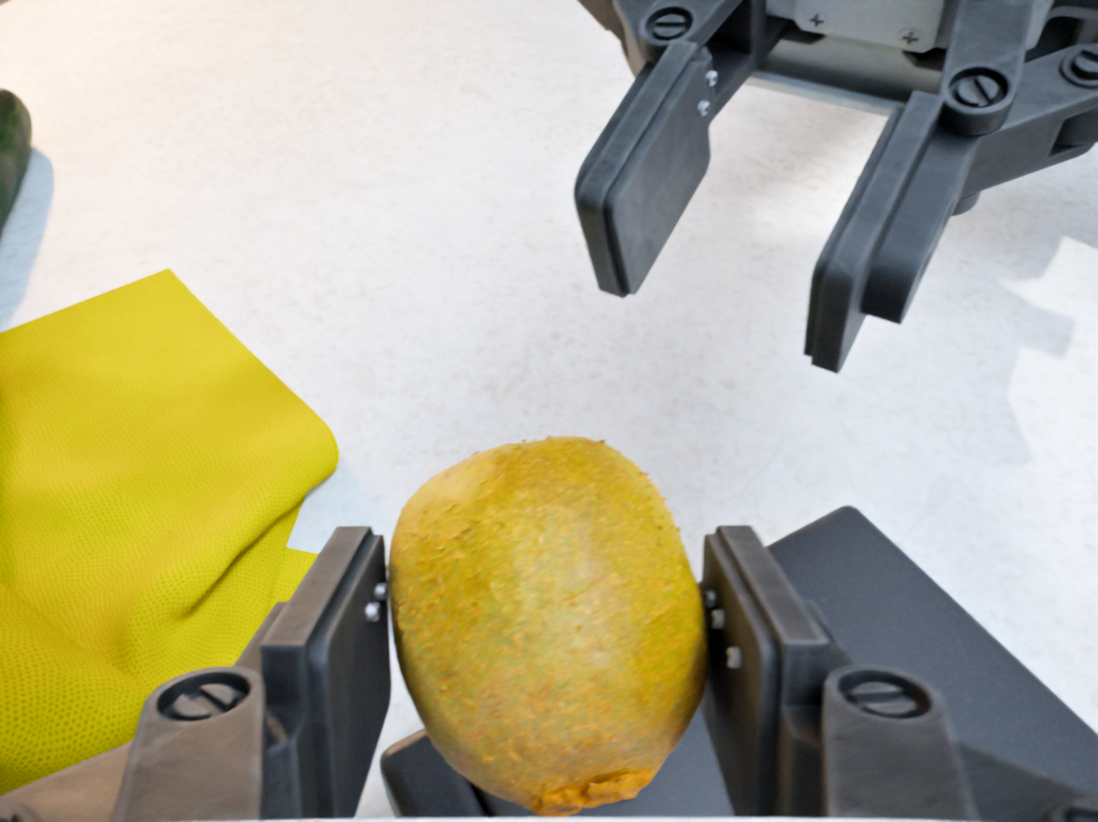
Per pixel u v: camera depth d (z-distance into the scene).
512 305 0.413
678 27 0.166
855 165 0.518
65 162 0.505
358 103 0.567
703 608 0.124
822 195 0.492
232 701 0.090
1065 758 0.227
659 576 0.118
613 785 0.114
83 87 0.578
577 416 0.359
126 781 0.076
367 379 0.373
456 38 0.650
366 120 0.550
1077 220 0.477
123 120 0.544
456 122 0.550
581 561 0.114
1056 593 0.300
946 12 0.170
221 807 0.073
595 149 0.162
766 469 0.339
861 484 0.334
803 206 0.483
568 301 0.416
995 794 0.083
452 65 0.614
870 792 0.075
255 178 0.495
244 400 0.357
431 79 0.596
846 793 0.075
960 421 0.361
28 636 0.227
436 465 0.338
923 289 0.428
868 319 0.410
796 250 0.451
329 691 0.099
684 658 0.115
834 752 0.080
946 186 0.142
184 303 0.408
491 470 0.125
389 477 0.333
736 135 0.543
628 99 0.166
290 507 0.310
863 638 0.252
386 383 0.372
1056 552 0.312
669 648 0.114
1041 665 0.279
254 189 0.486
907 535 0.317
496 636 0.110
